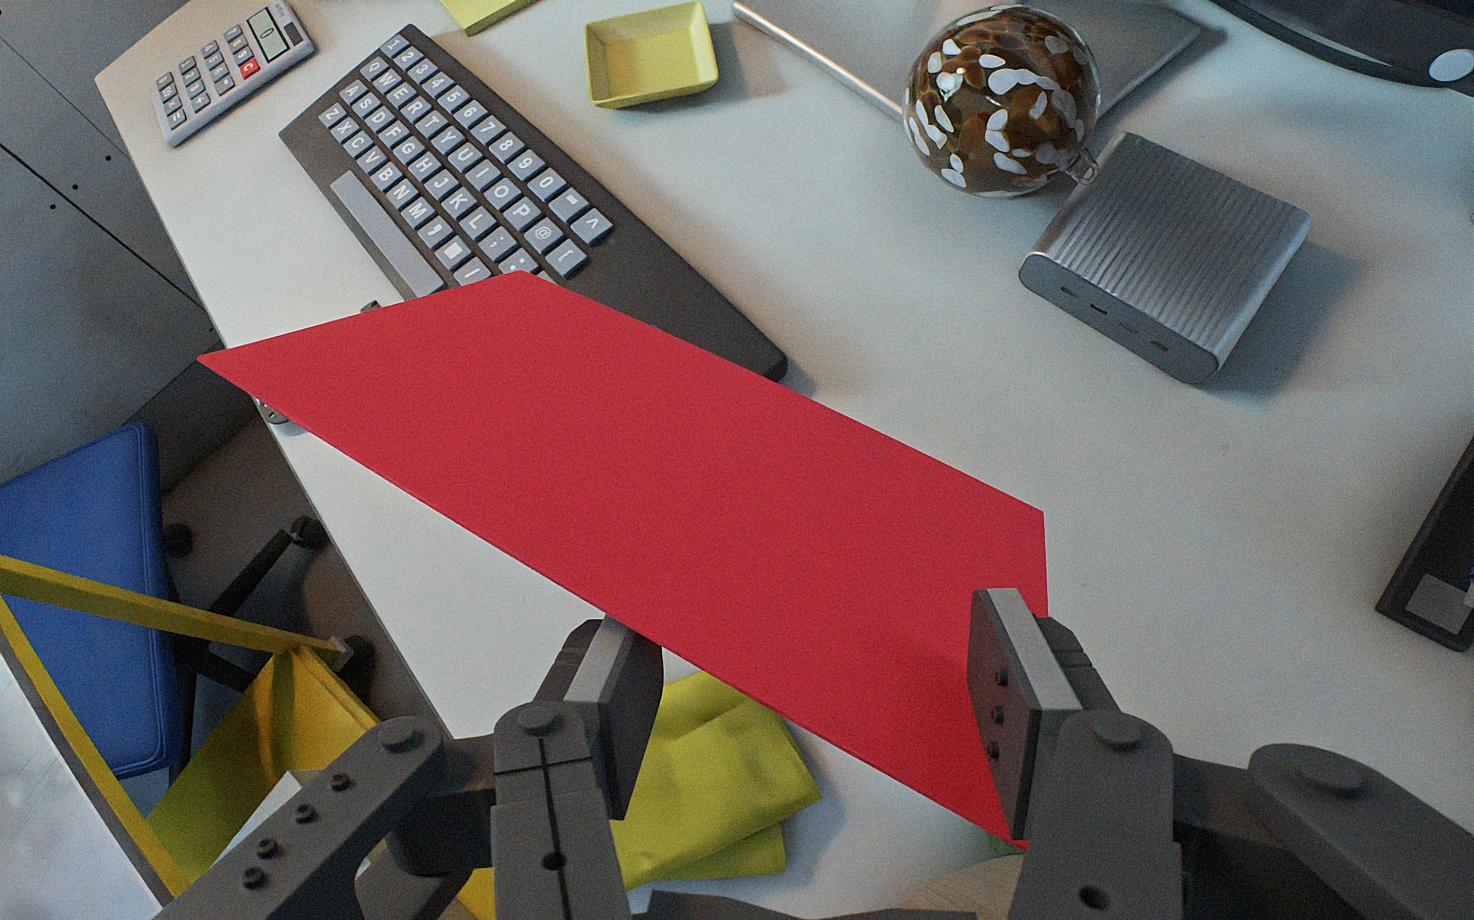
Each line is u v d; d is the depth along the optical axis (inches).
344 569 48.83
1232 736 11.39
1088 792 2.76
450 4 22.46
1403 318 12.83
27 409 41.74
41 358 39.96
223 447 54.90
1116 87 15.62
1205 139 15.12
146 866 15.70
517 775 3.52
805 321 16.15
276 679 37.95
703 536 5.69
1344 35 10.45
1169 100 15.67
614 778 4.23
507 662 15.27
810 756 13.22
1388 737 10.80
